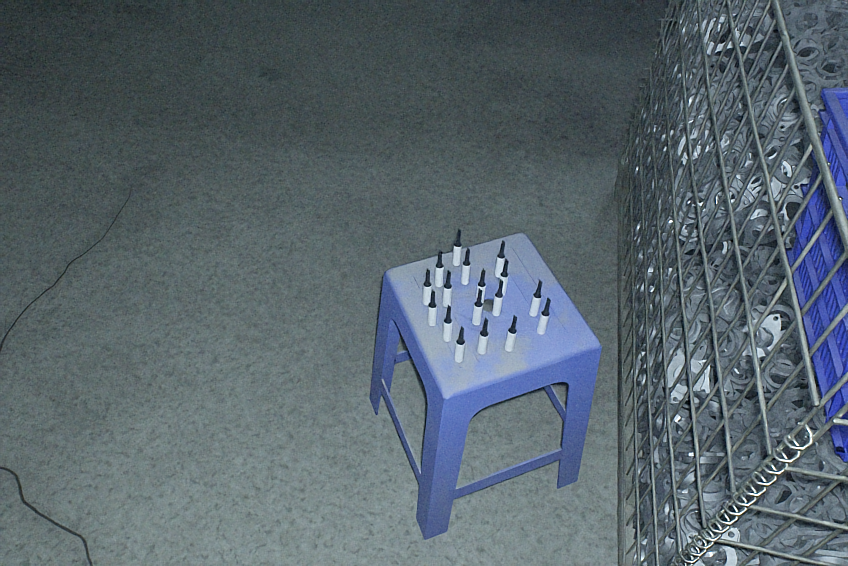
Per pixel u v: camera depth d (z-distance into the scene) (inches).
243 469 53.50
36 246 68.68
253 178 75.94
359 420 56.47
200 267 67.20
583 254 69.18
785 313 43.13
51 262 67.31
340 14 99.81
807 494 35.02
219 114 83.53
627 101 86.70
